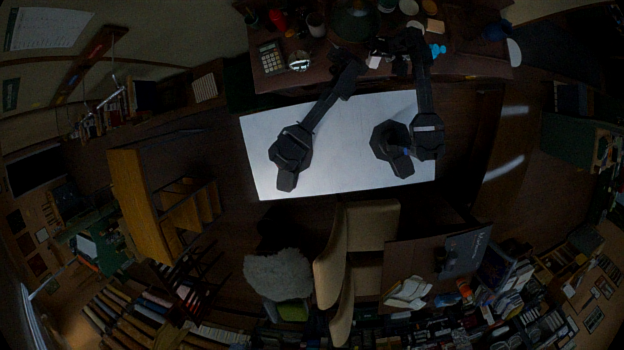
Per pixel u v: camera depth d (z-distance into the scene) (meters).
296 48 0.848
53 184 2.430
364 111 0.886
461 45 0.707
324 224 2.104
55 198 2.193
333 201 2.004
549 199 1.569
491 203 1.332
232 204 2.188
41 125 0.565
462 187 1.608
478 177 1.551
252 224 2.237
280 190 1.008
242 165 2.015
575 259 1.070
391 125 0.879
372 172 0.971
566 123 0.922
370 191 1.919
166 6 0.524
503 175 1.240
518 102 1.028
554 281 1.206
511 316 1.179
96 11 0.296
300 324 2.652
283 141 0.559
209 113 1.885
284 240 2.026
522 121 1.066
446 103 1.548
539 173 1.518
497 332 1.185
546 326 0.743
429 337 1.587
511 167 1.204
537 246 1.819
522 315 1.159
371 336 1.850
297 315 1.791
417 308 1.299
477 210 1.373
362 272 1.668
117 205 2.207
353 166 0.975
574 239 1.372
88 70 0.605
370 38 0.536
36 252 1.421
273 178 1.052
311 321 2.222
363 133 0.918
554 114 1.089
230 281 2.685
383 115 0.879
